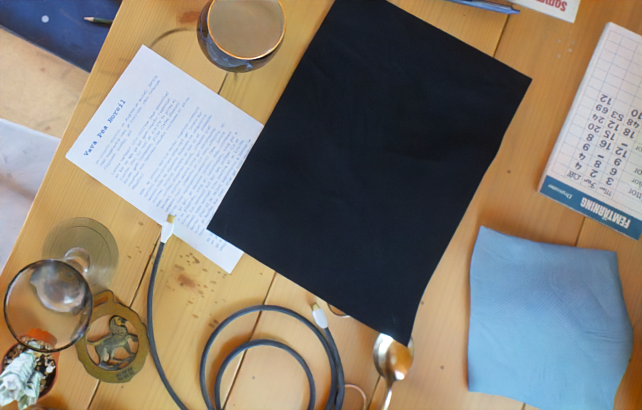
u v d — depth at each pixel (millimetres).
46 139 831
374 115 538
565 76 538
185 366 513
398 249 520
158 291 523
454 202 524
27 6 861
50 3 860
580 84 536
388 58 545
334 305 511
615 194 516
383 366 502
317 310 508
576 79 537
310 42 549
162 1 562
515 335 490
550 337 481
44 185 540
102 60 555
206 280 523
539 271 506
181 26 558
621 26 543
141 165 539
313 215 527
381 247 520
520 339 489
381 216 524
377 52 546
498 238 507
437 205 524
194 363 513
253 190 531
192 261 526
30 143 831
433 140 532
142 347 513
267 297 519
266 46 534
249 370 510
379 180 529
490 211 523
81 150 543
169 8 561
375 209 525
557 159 523
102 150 542
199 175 535
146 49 554
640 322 505
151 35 557
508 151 530
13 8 861
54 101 1297
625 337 486
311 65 546
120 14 561
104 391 512
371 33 549
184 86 548
